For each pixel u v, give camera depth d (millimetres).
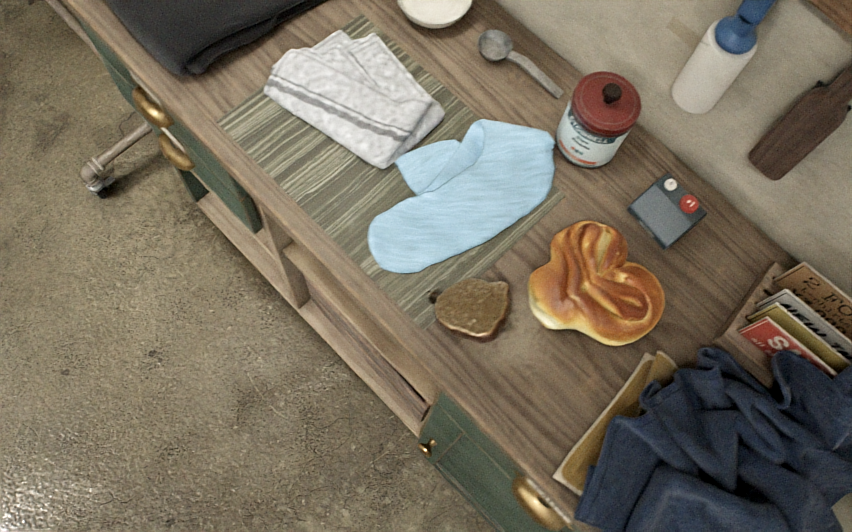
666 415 714
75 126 1752
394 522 1494
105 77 1805
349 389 1582
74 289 1612
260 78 884
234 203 1063
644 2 760
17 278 1610
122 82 1090
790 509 694
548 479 745
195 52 840
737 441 763
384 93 856
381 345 1180
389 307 796
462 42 924
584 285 777
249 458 1516
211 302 1625
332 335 1528
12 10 1857
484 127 847
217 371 1574
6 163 1705
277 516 1481
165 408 1538
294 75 856
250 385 1569
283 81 857
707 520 695
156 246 1661
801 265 751
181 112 860
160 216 1687
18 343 1561
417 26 928
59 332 1576
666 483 685
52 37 1836
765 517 668
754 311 794
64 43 1832
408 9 924
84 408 1525
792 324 733
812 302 787
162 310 1611
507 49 918
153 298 1618
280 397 1565
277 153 849
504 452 771
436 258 809
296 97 854
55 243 1645
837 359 720
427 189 817
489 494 1199
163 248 1660
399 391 1421
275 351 1598
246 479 1501
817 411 718
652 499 683
